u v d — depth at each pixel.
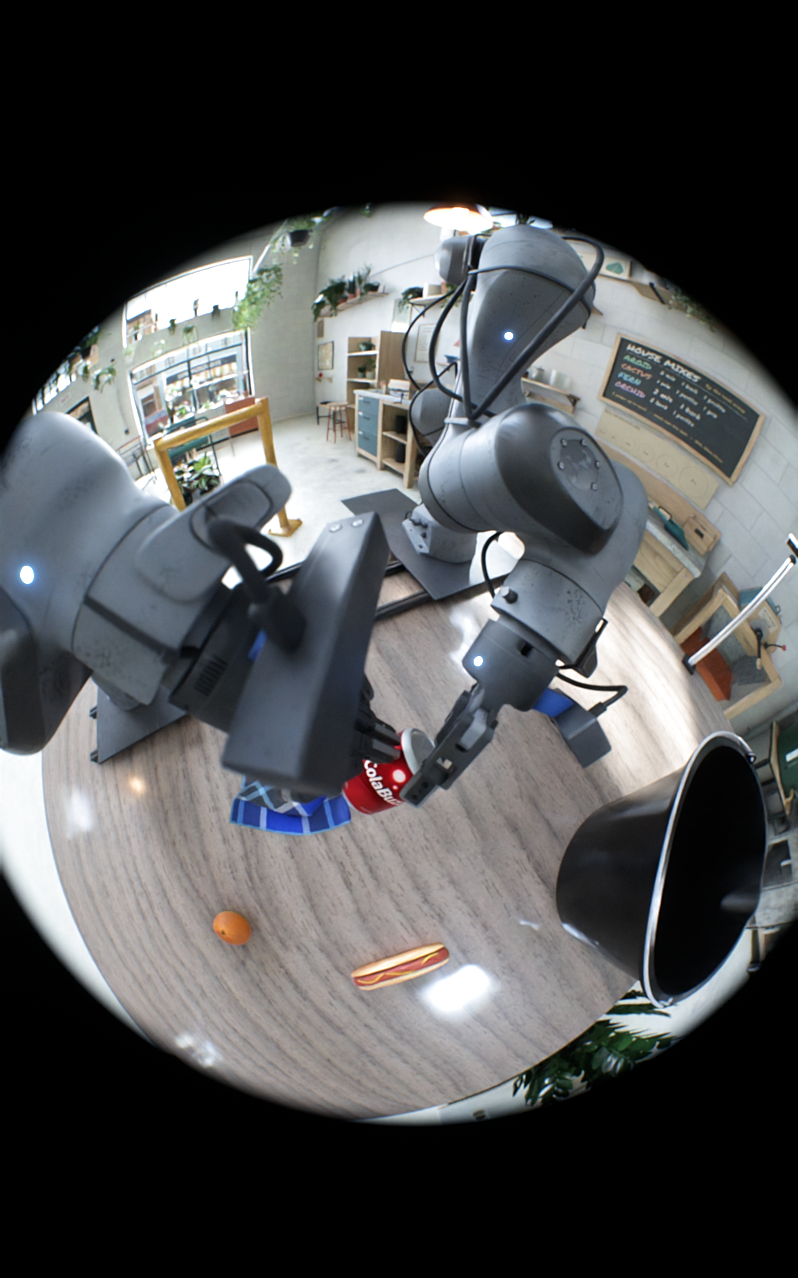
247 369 2.988
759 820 0.155
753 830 0.159
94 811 0.268
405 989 0.231
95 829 0.249
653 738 0.487
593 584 0.175
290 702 0.070
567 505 0.131
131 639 0.069
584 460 0.119
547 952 0.265
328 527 0.128
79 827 0.231
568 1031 0.137
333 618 0.085
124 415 1.878
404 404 1.810
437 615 0.597
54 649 0.054
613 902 0.186
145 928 0.183
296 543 1.877
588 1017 0.151
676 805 0.170
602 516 0.137
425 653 0.544
